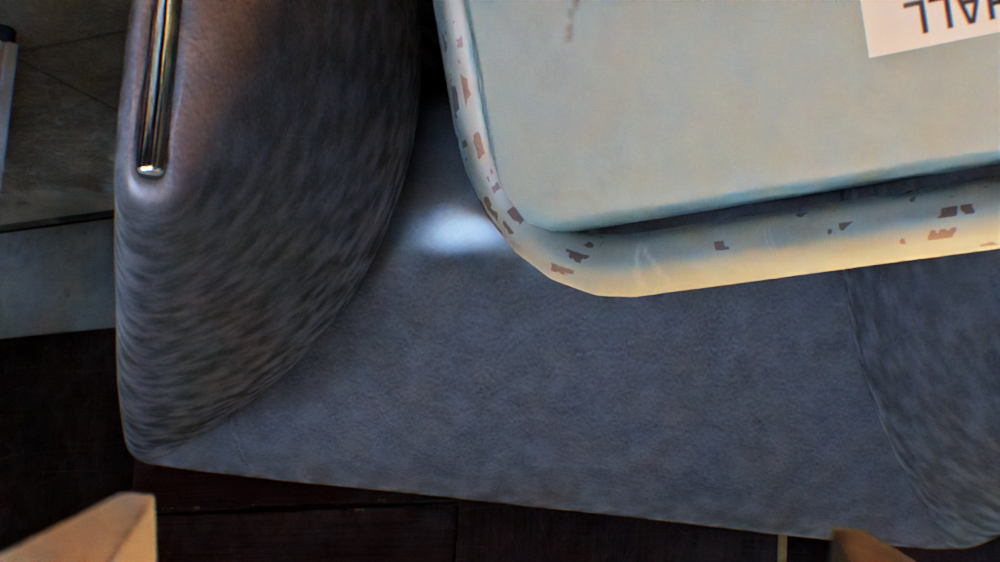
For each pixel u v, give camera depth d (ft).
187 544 9.323
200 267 3.840
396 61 4.259
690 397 5.357
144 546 0.317
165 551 9.379
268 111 3.661
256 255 3.997
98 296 12.129
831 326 5.396
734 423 5.408
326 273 4.427
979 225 2.417
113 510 0.315
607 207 2.715
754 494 5.546
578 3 2.695
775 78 2.546
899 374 5.156
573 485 5.509
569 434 5.380
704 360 5.324
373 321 5.256
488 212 2.829
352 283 4.727
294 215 3.994
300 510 9.120
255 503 9.177
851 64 2.485
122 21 9.548
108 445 11.832
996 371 4.745
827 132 2.517
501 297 5.226
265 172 3.742
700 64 2.604
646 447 5.422
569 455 5.423
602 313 5.249
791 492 5.549
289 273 4.227
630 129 2.677
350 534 8.874
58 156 11.394
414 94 4.513
